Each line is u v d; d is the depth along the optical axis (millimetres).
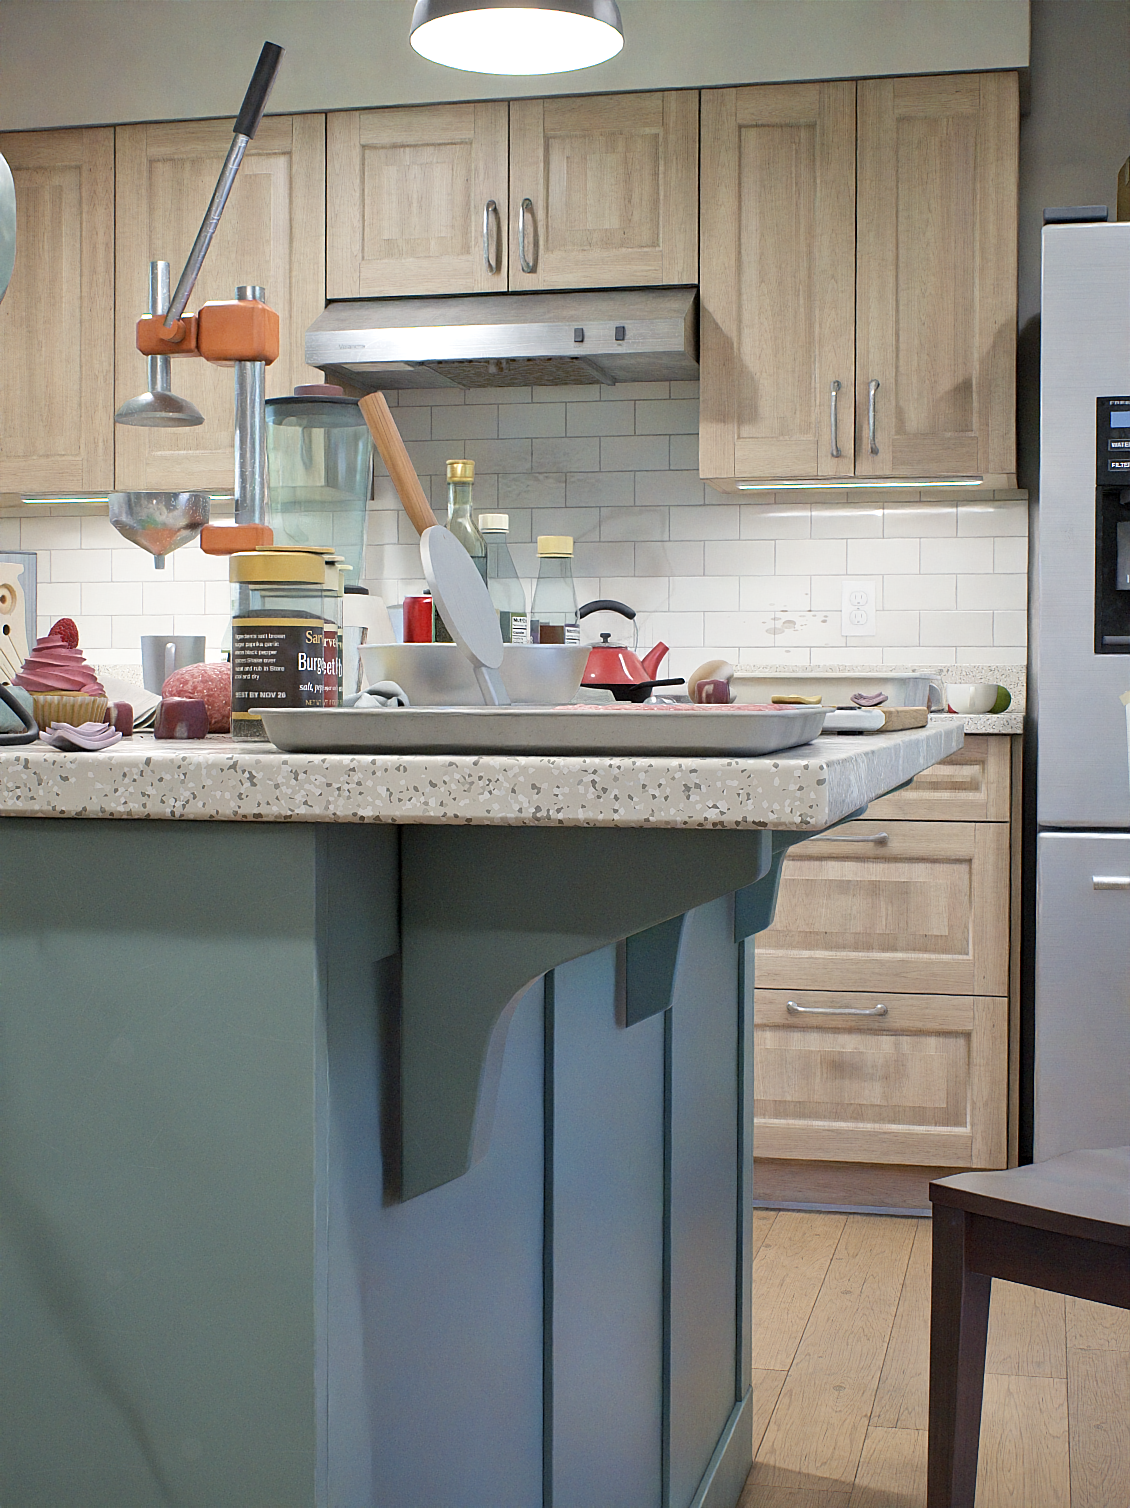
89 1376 1067
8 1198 1074
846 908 3820
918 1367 2985
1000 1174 2169
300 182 4325
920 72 4029
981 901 3765
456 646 1655
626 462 4515
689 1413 2203
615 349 4046
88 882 1060
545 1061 1545
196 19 4351
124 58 4389
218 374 4376
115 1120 1060
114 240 4424
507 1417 1448
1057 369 3597
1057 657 3608
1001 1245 2079
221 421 4377
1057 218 3597
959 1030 3780
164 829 1050
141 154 4401
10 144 4467
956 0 4009
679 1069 2073
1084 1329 3166
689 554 4490
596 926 1143
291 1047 1038
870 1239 3696
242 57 4331
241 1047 1044
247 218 4354
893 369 4069
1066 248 3588
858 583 4407
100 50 4400
